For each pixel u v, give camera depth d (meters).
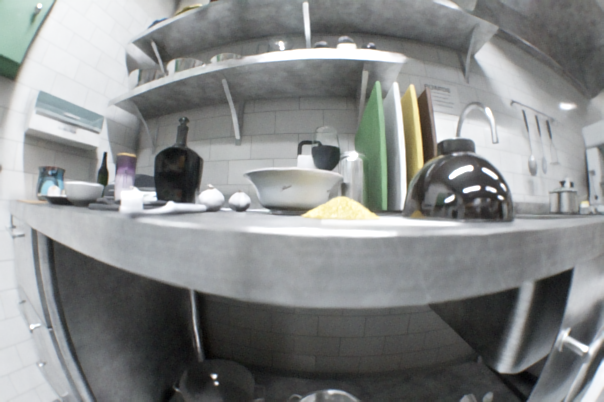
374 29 0.771
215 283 0.114
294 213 0.352
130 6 0.615
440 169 0.197
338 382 0.730
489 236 0.094
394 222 0.185
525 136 0.683
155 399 0.457
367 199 0.418
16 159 0.259
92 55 0.517
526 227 0.091
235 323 0.845
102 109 0.671
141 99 0.725
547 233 0.085
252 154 0.857
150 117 0.922
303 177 0.319
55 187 0.354
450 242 0.098
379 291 0.103
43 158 0.391
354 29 0.794
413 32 0.729
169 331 0.638
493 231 0.094
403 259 0.102
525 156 0.683
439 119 0.762
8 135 0.203
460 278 0.096
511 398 0.314
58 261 0.254
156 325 0.574
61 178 0.408
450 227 0.122
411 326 0.750
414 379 0.666
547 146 0.649
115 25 0.579
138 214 0.134
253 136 0.860
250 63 0.576
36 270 0.193
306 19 0.714
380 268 0.103
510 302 0.208
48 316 0.197
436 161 0.212
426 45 0.773
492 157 0.720
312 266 0.108
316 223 0.165
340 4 0.652
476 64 0.732
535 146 0.669
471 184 0.165
